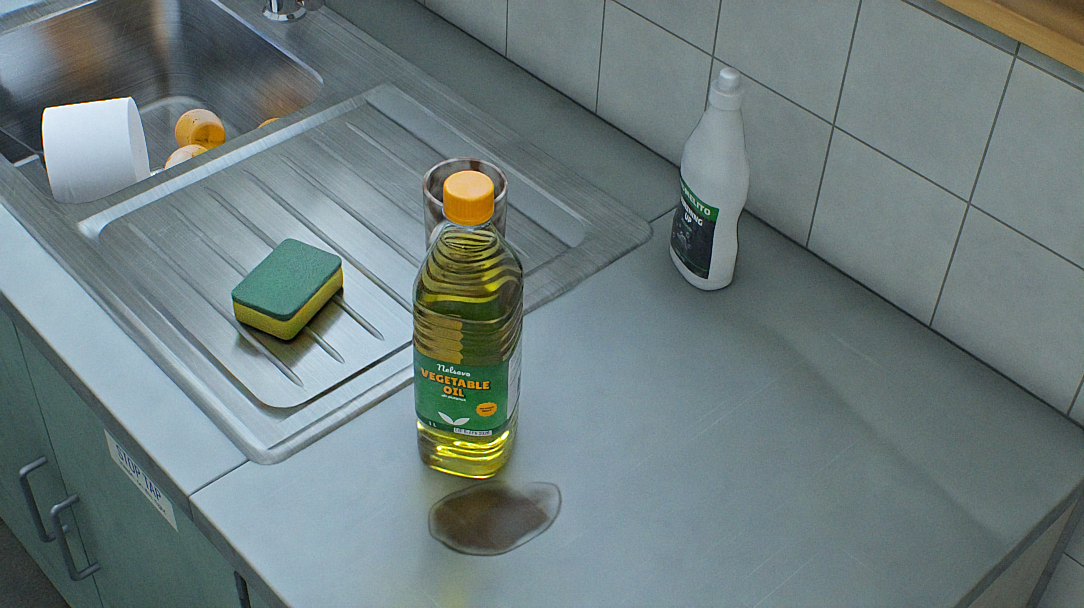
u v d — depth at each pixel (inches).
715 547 42.62
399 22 64.59
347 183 55.65
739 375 48.20
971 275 47.72
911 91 46.04
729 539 42.87
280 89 63.94
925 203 47.82
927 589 41.71
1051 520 45.07
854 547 42.81
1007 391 48.10
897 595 41.51
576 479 44.44
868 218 50.21
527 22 60.25
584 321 49.94
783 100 50.74
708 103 53.88
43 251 51.67
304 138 57.80
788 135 51.37
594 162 57.05
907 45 45.29
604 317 50.14
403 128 58.55
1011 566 44.85
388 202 54.84
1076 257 44.01
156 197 54.47
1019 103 43.00
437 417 42.49
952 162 46.10
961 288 48.34
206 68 68.75
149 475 48.56
